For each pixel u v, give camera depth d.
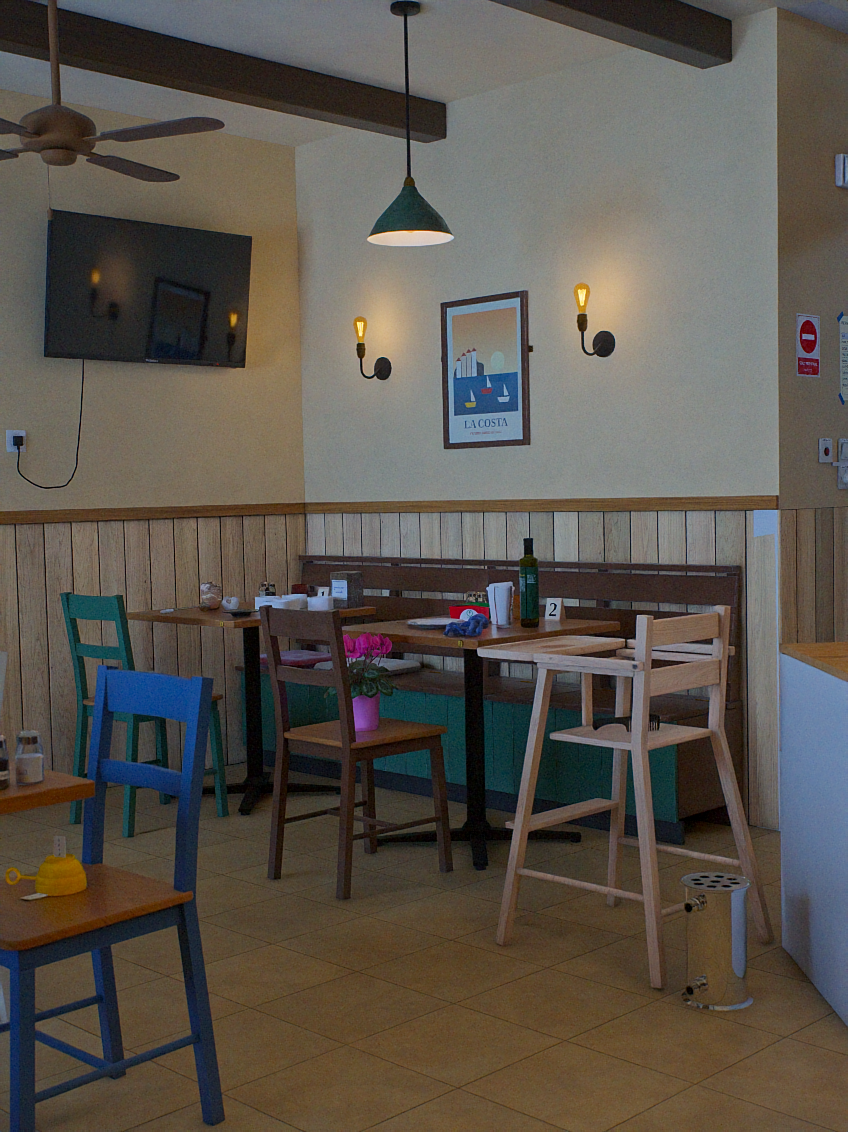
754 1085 2.894
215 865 4.686
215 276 6.112
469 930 3.935
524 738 5.233
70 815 5.331
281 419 6.557
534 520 5.682
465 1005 3.369
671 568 5.156
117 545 5.968
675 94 5.106
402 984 3.521
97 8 4.669
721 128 4.981
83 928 2.533
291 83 5.322
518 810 3.769
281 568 6.579
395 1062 3.046
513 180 5.659
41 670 5.738
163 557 6.128
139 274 5.852
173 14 4.739
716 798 4.943
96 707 2.956
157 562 6.108
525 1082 2.930
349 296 6.369
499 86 5.664
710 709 3.766
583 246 5.432
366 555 6.389
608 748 4.961
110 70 4.863
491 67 5.407
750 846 3.771
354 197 6.309
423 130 5.801
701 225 5.060
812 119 4.982
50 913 2.597
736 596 4.997
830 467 5.132
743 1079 2.924
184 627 6.213
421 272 6.045
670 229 5.152
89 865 2.925
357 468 6.397
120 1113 2.832
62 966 3.721
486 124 5.742
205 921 4.077
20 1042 2.462
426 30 4.956
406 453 6.171
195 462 6.231
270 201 6.482
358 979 3.564
